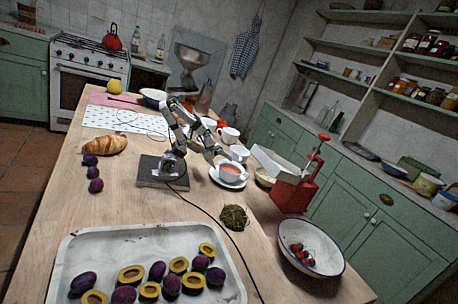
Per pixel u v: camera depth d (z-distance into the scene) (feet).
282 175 2.105
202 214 2.178
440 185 4.653
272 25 10.170
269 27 10.170
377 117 6.626
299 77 8.148
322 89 8.412
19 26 5.897
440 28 5.546
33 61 6.272
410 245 4.633
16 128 6.868
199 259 1.604
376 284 5.110
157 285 1.408
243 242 2.036
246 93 11.483
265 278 1.779
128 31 8.223
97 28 7.841
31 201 4.866
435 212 4.294
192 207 2.218
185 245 1.794
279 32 10.462
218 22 9.257
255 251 1.990
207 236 1.942
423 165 5.317
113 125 3.125
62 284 1.258
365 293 1.986
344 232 5.871
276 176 2.080
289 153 7.805
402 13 5.586
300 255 2.024
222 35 9.580
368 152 6.144
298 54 8.741
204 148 2.529
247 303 1.554
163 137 3.336
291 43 10.103
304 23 9.525
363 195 5.533
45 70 6.474
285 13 10.105
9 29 5.742
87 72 6.485
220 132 4.140
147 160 2.564
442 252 4.184
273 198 2.791
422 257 4.449
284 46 10.503
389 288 4.884
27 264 1.321
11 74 6.257
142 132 3.228
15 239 4.086
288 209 2.625
